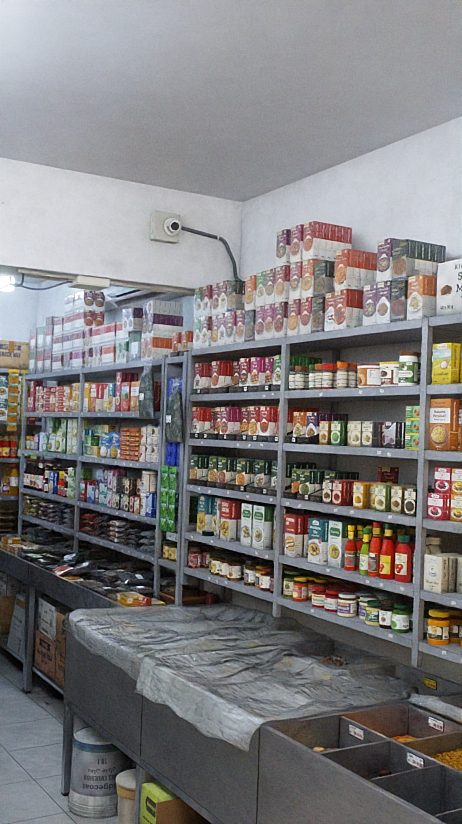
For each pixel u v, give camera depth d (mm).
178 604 4924
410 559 3408
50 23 2923
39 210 4516
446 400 3215
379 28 2876
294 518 4009
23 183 4474
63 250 4580
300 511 4232
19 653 6420
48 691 6191
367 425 3584
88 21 2899
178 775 3387
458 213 3624
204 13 2817
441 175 3719
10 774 4687
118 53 3141
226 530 4528
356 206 4207
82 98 3584
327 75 3269
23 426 7472
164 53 3128
